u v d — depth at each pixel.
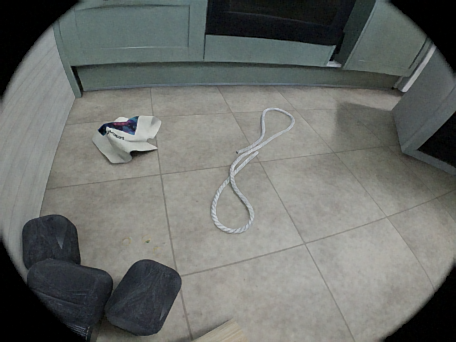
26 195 0.414
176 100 0.864
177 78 0.923
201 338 0.271
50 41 0.553
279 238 0.510
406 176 0.746
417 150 0.790
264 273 0.448
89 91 0.834
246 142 0.742
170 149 0.665
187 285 0.409
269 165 0.679
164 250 0.451
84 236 0.441
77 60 0.674
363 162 0.762
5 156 0.353
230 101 0.917
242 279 0.433
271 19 0.734
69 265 0.294
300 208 0.580
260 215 0.547
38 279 0.243
